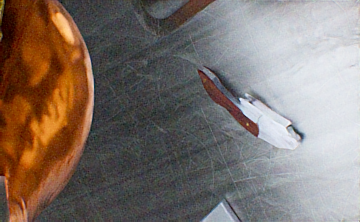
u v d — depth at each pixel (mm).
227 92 625
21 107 332
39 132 337
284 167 613
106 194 758
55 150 351
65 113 359
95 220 780
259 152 625
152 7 540
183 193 692
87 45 715
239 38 605
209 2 498
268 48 591
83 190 778
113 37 691
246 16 595
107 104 720
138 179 723
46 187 345
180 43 644
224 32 613
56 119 352
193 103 654
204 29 624
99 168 753
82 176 773
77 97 372
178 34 643
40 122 340
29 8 362
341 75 558
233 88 623
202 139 659
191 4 508
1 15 327
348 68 553
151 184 714
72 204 796
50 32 364
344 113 565
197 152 667
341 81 559
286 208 624
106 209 764
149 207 725
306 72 576
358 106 556
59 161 358
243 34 602
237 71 616
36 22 360
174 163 688
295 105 590
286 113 598
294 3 565
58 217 817
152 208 722
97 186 763
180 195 695
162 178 703
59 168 360
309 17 561
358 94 554
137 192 729
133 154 718
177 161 685
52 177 352
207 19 620
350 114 562
